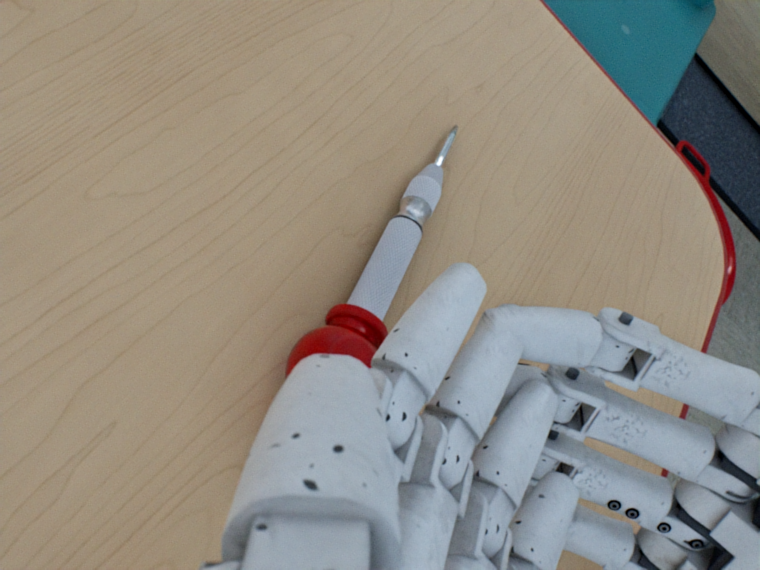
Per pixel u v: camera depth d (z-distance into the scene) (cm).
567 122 32.1
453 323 12.8
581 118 32.8
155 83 21.4
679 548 17.5
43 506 16.0
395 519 5.1
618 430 16.5
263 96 23.4
